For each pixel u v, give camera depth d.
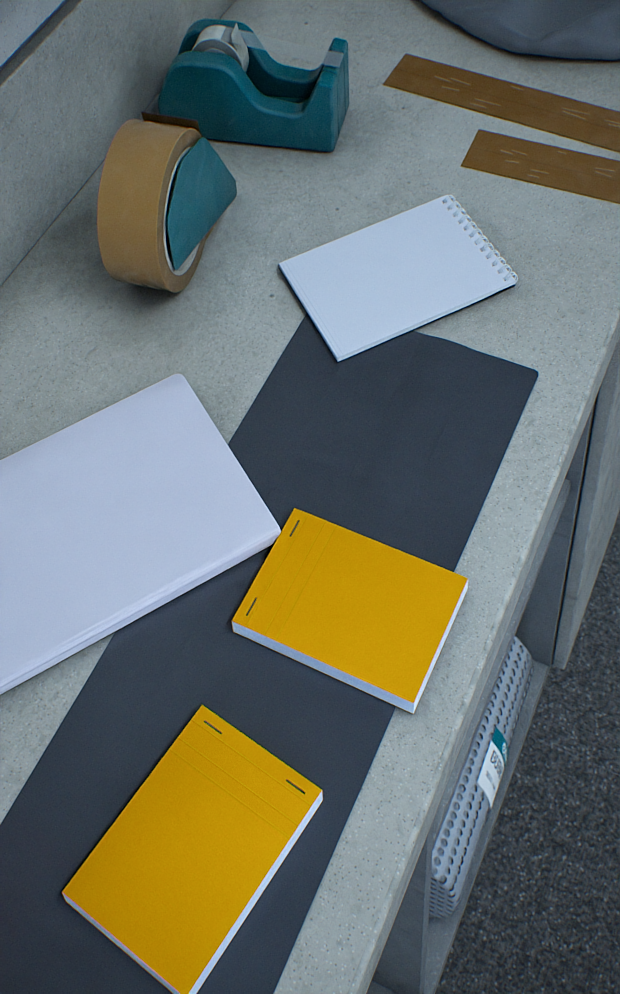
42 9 0.874
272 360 0.850
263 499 0.773
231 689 0.691
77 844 0.641
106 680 0.701
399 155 0.980
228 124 0.992
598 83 1.019
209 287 0.901
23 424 0.830
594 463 1.295
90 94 0.959
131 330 0.879
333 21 1.107
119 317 0.888
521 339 0.844
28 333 0.885
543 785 1.584
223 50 0.971
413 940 1.202
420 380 0.825
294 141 0.986
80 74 0.939
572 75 1.028
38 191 0.929
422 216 0.920
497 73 1.038
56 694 0.699
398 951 1.240
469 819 1.333
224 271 0.910
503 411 0.803
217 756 0.654
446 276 0.877
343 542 0.734
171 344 0.867
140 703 0.690
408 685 0.672
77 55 0.929
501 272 0.879
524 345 0.840
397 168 0.970
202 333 0.871
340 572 0.721
